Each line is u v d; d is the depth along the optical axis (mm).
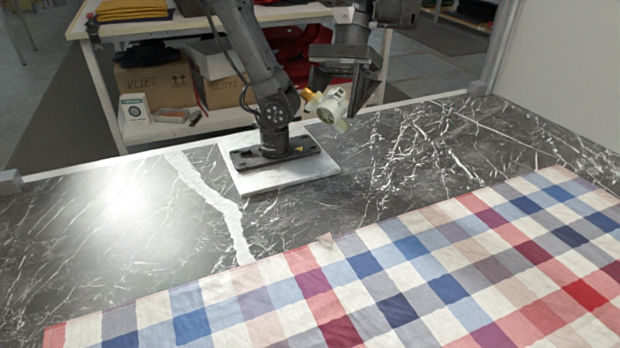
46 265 540
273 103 657
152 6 1760
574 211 641
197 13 1826
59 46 4463
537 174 733
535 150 809
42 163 2347
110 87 3378
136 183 706
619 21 737
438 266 541
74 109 2998
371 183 708
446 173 736
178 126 2144
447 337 449
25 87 3401
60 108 3014
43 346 436
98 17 1715
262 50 629
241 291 504
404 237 589
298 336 450
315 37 2683
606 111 801
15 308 480
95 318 468
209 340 445
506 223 616
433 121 920
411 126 898
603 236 591
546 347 438
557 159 780
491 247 571
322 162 745
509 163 767
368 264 544
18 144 2542
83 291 503
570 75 855
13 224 611
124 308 481
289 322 466
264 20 1883
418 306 485
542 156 789
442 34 4904
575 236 591
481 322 466
